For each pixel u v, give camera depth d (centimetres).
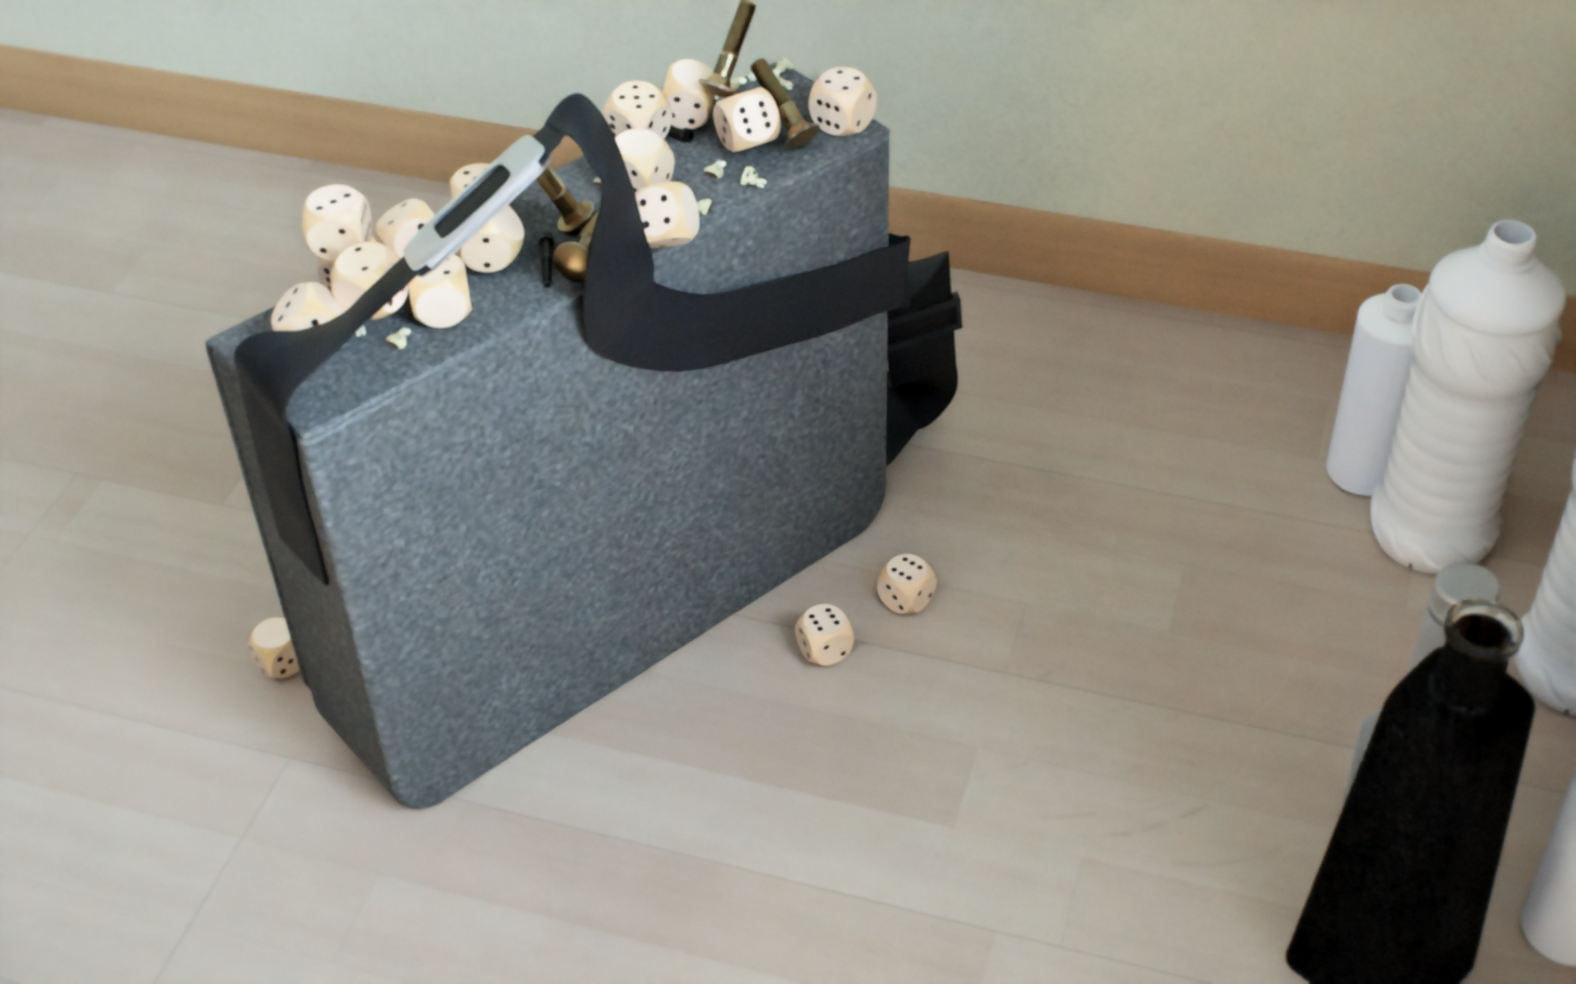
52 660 135.0
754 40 154.9
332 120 172.3
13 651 135.6
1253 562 138.2
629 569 125.5
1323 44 140.8
